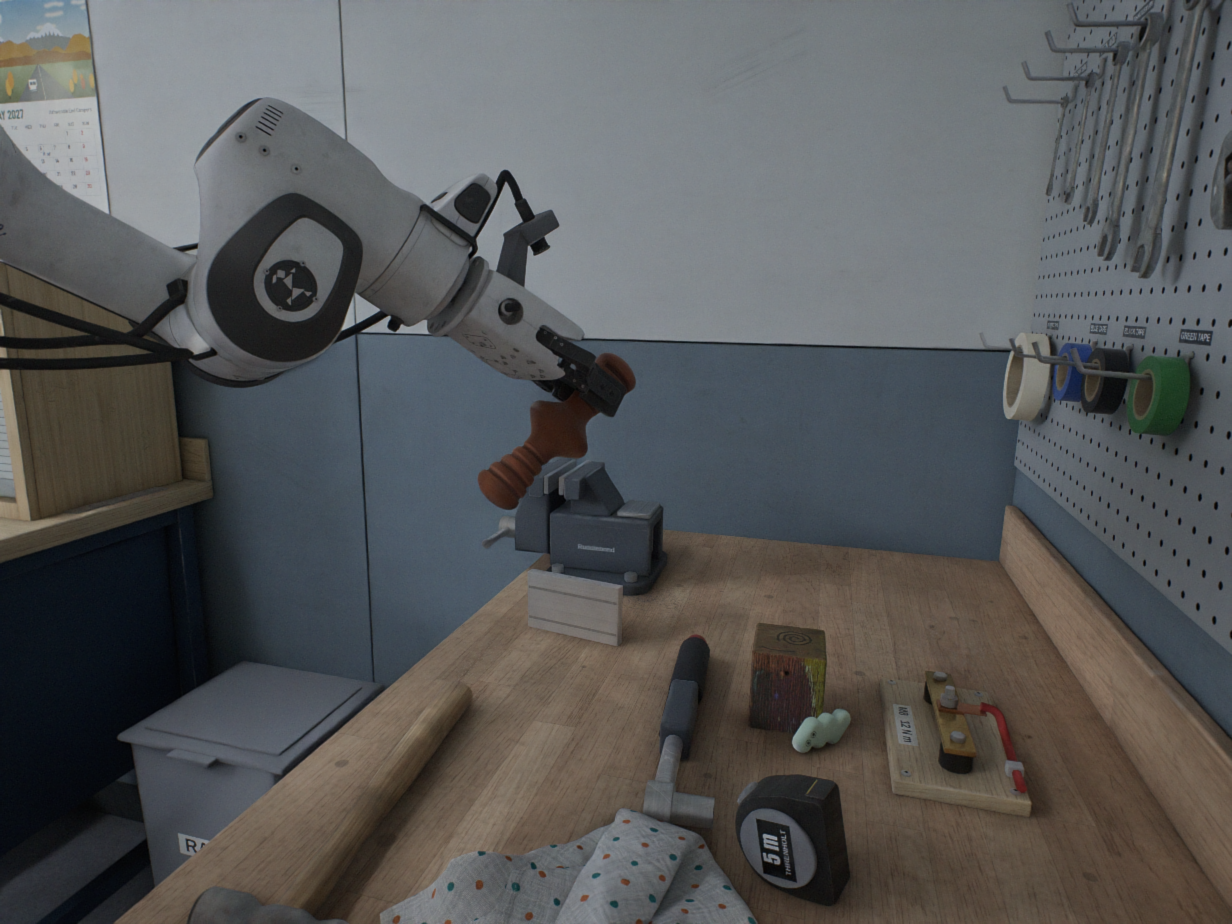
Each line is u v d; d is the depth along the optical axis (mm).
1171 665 647
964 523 1244
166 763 1363
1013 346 832
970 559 1198
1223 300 555
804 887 500
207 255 489
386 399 1498
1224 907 505
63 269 518
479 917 472
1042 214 1132
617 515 1061
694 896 495
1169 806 590
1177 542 599
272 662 1704
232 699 1493
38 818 1398
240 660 1729
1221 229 513
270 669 1627
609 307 1340
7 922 1601
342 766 643
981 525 1238
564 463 1139
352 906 495
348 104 1404
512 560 1488
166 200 1552
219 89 1471
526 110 1315
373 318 648
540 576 906
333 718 1440
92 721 1490
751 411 1306
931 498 1251
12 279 1268
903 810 597
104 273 534
